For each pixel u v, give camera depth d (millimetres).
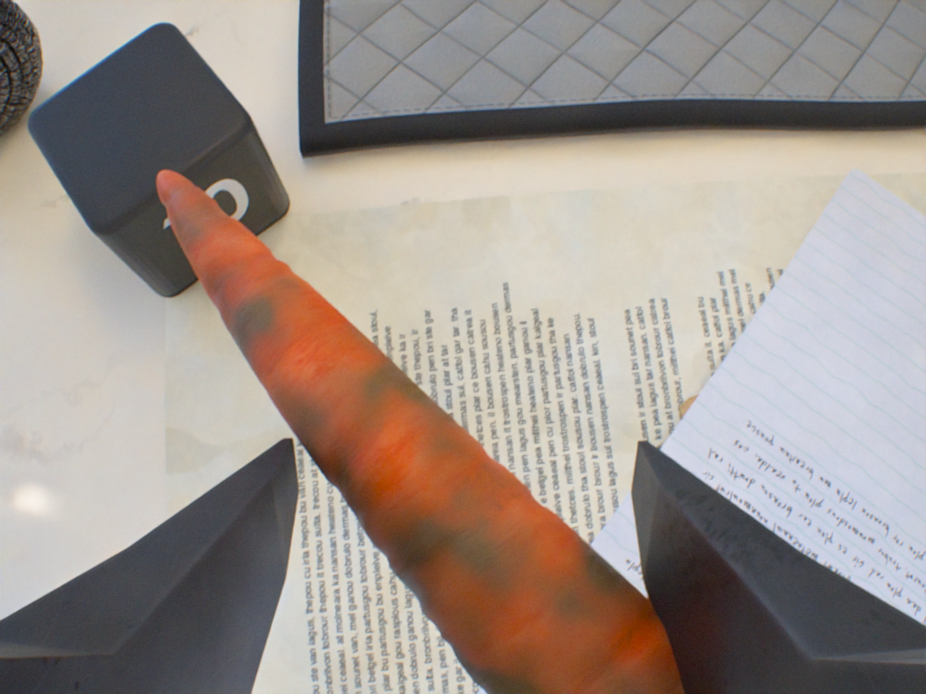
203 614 89
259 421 294
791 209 314
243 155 261
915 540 274
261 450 291
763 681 80
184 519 97
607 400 294
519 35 327
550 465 288
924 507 277
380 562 280
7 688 54
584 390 295
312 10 330
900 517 276
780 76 320
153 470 289
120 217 245
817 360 293
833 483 279
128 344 302
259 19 341
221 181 264
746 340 296
